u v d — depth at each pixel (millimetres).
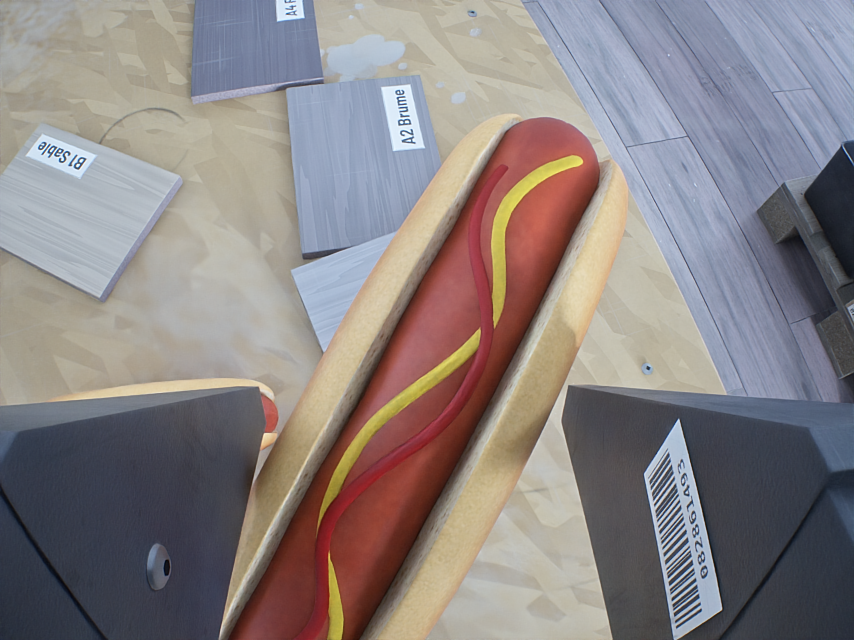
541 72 480
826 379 1339
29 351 365
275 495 120
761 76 1684
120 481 66
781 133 1604
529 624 336
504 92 468
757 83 1669
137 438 72
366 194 414
